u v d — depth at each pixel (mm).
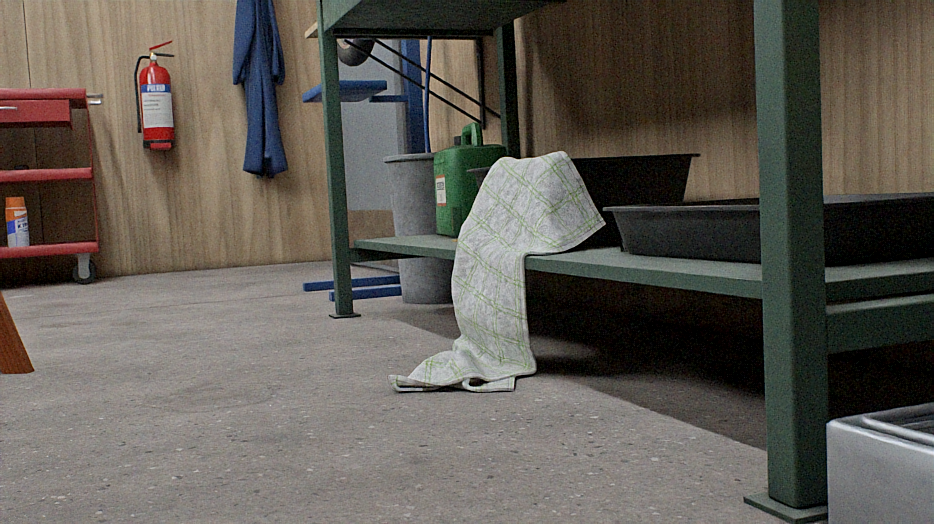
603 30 2175
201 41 4576
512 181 1602
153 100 4349
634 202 1604
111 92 4440
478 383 1450
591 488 927
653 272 1094
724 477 939
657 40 1971
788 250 803
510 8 2195
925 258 1043
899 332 852
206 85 4594
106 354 1989
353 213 4279
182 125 4562
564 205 1513
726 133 1779
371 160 3934
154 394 1524
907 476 680
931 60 1334
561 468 999
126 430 1281
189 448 1166
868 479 716
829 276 910
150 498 970
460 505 897
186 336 2207
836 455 746
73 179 4043
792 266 804
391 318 2339
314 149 4799
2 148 4285
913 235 1036
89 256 4440
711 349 1664
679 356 1613
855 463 727
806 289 810
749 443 1056
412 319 2298
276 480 1011
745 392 1311
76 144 4396
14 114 3870
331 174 2381
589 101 2261
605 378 1460
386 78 3646
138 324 2496
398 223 2638
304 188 4791
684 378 1428
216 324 2406
